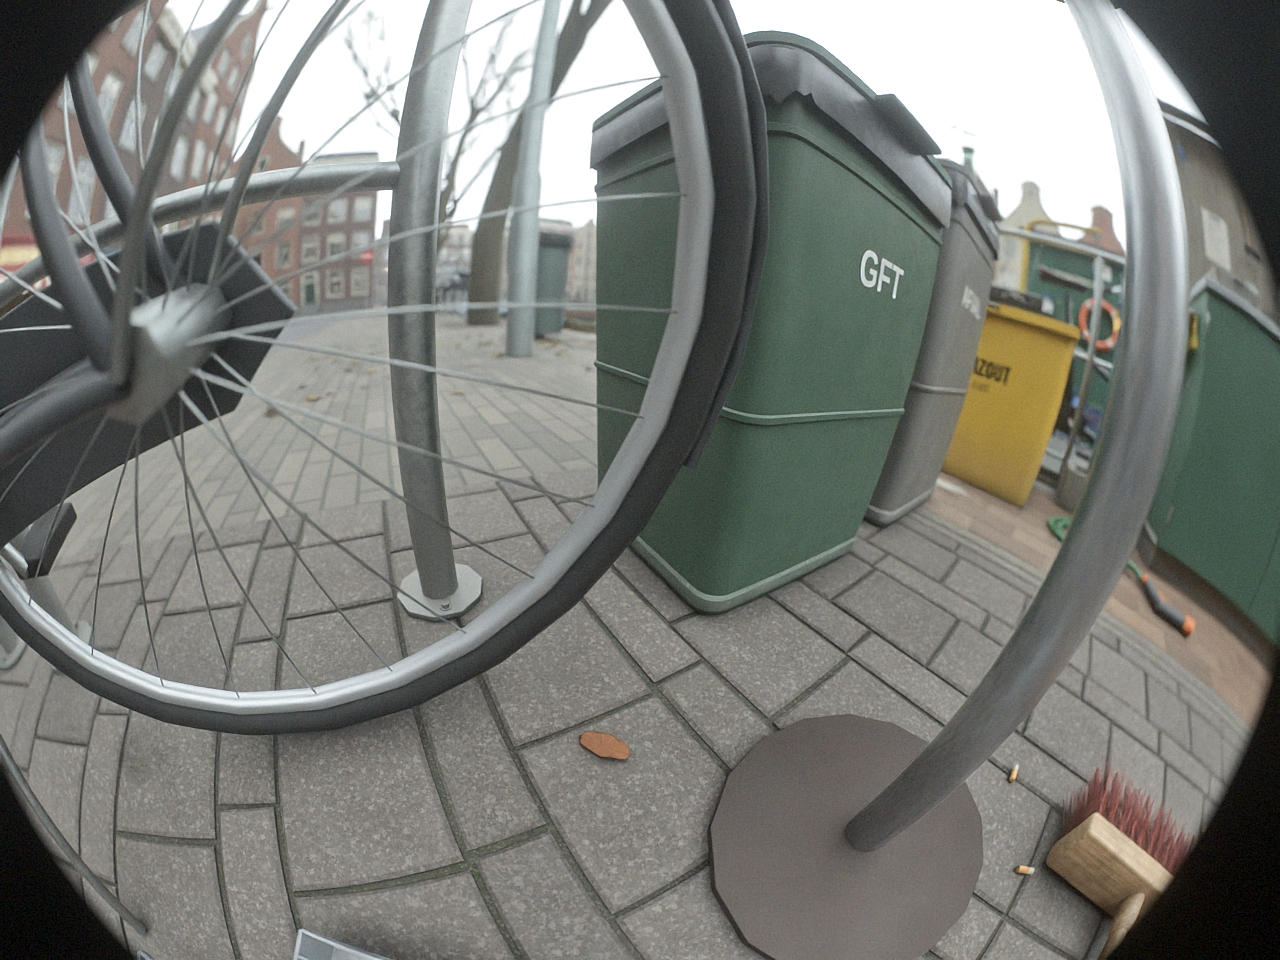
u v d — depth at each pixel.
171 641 0.276
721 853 0.209
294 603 0.401
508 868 0.198
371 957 0.087
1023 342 0.757
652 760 0.298
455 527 0.614
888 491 0.678
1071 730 0.228
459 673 0.302
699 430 0.295
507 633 0.309
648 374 0.474
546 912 0.170
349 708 0.263
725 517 0.410
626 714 0.343
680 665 0.404
